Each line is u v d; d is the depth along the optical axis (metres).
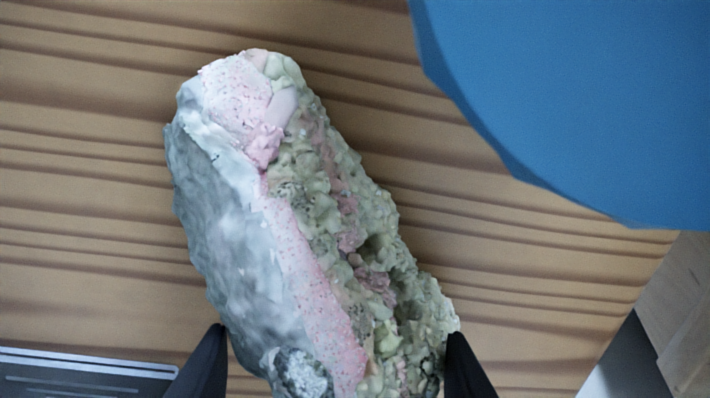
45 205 0.164
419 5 0.052
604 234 0.182
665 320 0.384
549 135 0.058
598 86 0.056
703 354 0.346
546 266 0.187
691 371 0.353
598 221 0.179
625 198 0.063
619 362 0.466
